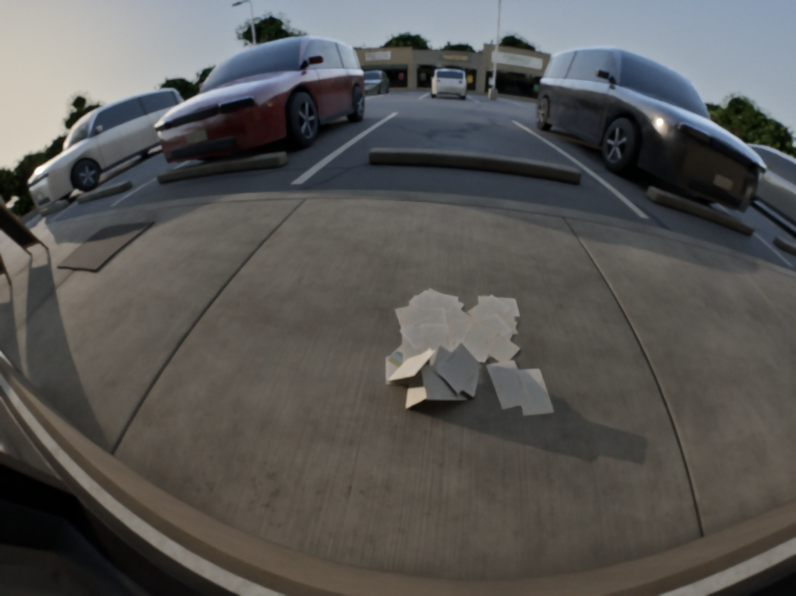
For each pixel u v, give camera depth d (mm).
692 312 860
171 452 531
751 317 802
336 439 600
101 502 204
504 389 686
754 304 872
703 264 1157
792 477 270
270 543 390
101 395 613
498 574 368
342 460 562
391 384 712
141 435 548
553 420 610
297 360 768
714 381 603
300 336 836
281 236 1308
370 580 282
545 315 884
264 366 750
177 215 1662
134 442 528
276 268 1106
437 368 671
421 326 860
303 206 1572
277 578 194
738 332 744
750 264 1206
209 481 495
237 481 505
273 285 1023
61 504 142
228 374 723
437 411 652
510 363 745
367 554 413
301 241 1262
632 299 933
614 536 374
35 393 406
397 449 583
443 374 667
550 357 755
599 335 806
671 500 390
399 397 684
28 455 175
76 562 109
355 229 1330
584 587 203
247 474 521
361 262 1121
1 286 1167
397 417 643
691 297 934
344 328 860
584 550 370
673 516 359
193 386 684
